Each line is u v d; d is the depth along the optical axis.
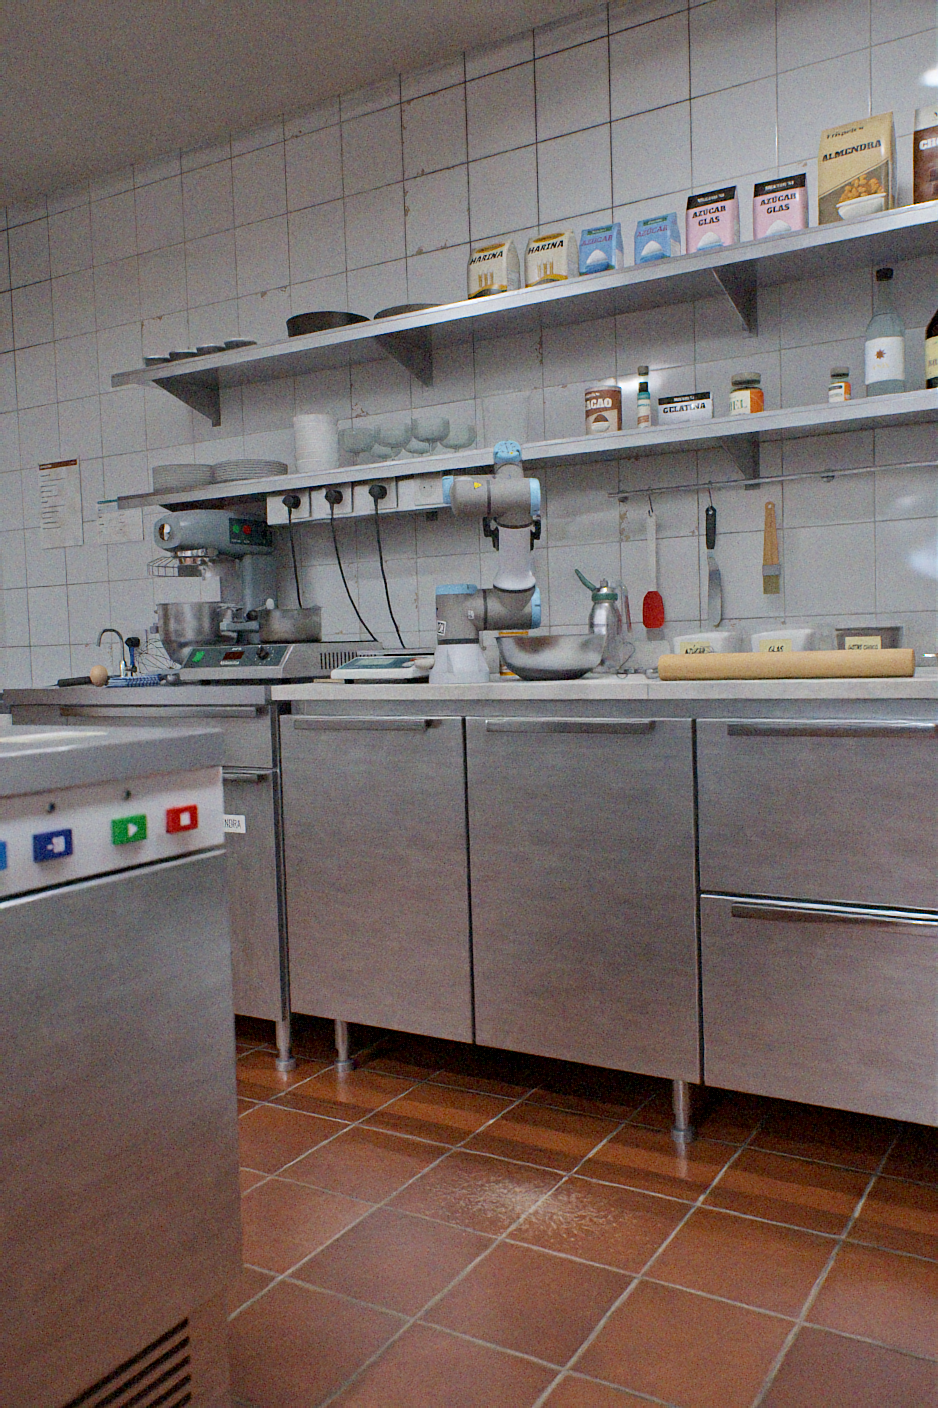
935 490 2.504
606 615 2.738
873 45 2.518
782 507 2.675
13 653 4.098
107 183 3.723
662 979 2.158
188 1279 1.190
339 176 3.258
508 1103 2.464
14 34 2.890
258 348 3.059
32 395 3.966
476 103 3.022
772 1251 1.847
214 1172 1.222
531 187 2.955
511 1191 2.071
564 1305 1.715
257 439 3.468
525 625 2.417
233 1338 1.660
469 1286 1.772
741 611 2.738
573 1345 1.618
